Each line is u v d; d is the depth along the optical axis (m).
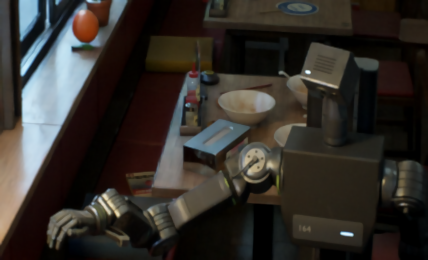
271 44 6.593
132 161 4.465
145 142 4.643
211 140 3.710
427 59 4.946
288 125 3.811
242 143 3.758
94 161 4.467
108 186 4.259
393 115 6.274
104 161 4.473
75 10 4.343
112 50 4.813
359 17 6.175
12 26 3.303
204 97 4.160
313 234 3.015
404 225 3.079
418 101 5.189
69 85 3.625
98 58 3.881
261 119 3.953
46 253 3.796
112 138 4.674
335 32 5.052
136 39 5.490
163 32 5.912
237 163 3.026
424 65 4.536
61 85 3.624
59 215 2.600
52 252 3.803
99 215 2.663
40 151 3.161
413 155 5.272
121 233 2.789
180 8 6.298
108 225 2.693
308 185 2.971
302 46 7.293
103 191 4.219
